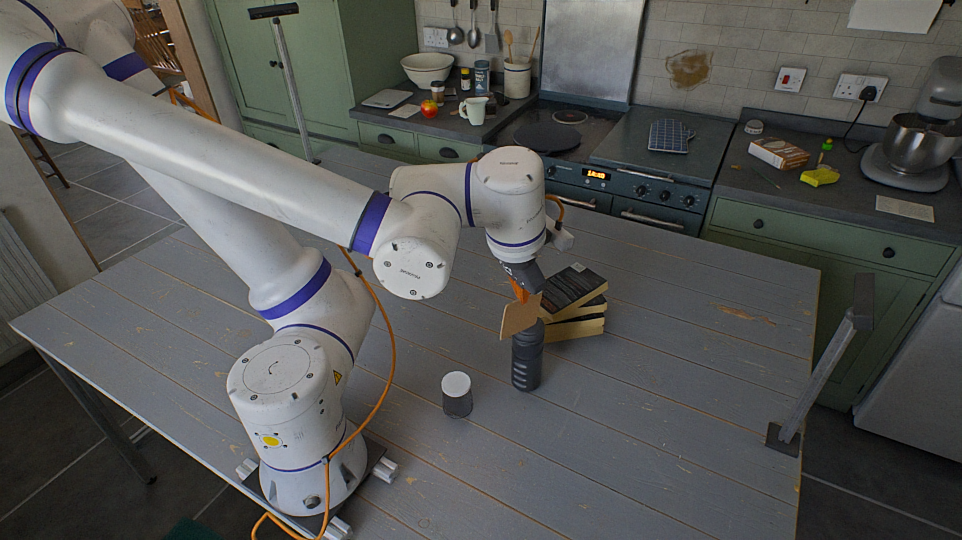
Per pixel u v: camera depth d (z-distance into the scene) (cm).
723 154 195.0
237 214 83.7
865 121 195.3
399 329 134.0
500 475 100.8
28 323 139.5
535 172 72.5
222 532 175.2
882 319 174.6
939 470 186.5
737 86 210.0
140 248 313.1
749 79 206.5
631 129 210.9
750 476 99.4
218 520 178.6
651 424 109.2
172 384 121.2
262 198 63.3
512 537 91.4
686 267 151.7
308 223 65.0
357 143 260.7
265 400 77.2
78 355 129.5
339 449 88.3
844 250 168.3
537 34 229.5
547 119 229.7
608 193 197.5
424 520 94.2
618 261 154.8
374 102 240.5
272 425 78.6
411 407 114.2
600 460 102.8
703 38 206.4
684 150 189.6
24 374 232.9
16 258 213.8
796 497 95.8
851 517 173.9
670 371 120.5
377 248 65.3
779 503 95.0
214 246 85.7
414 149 235.7
